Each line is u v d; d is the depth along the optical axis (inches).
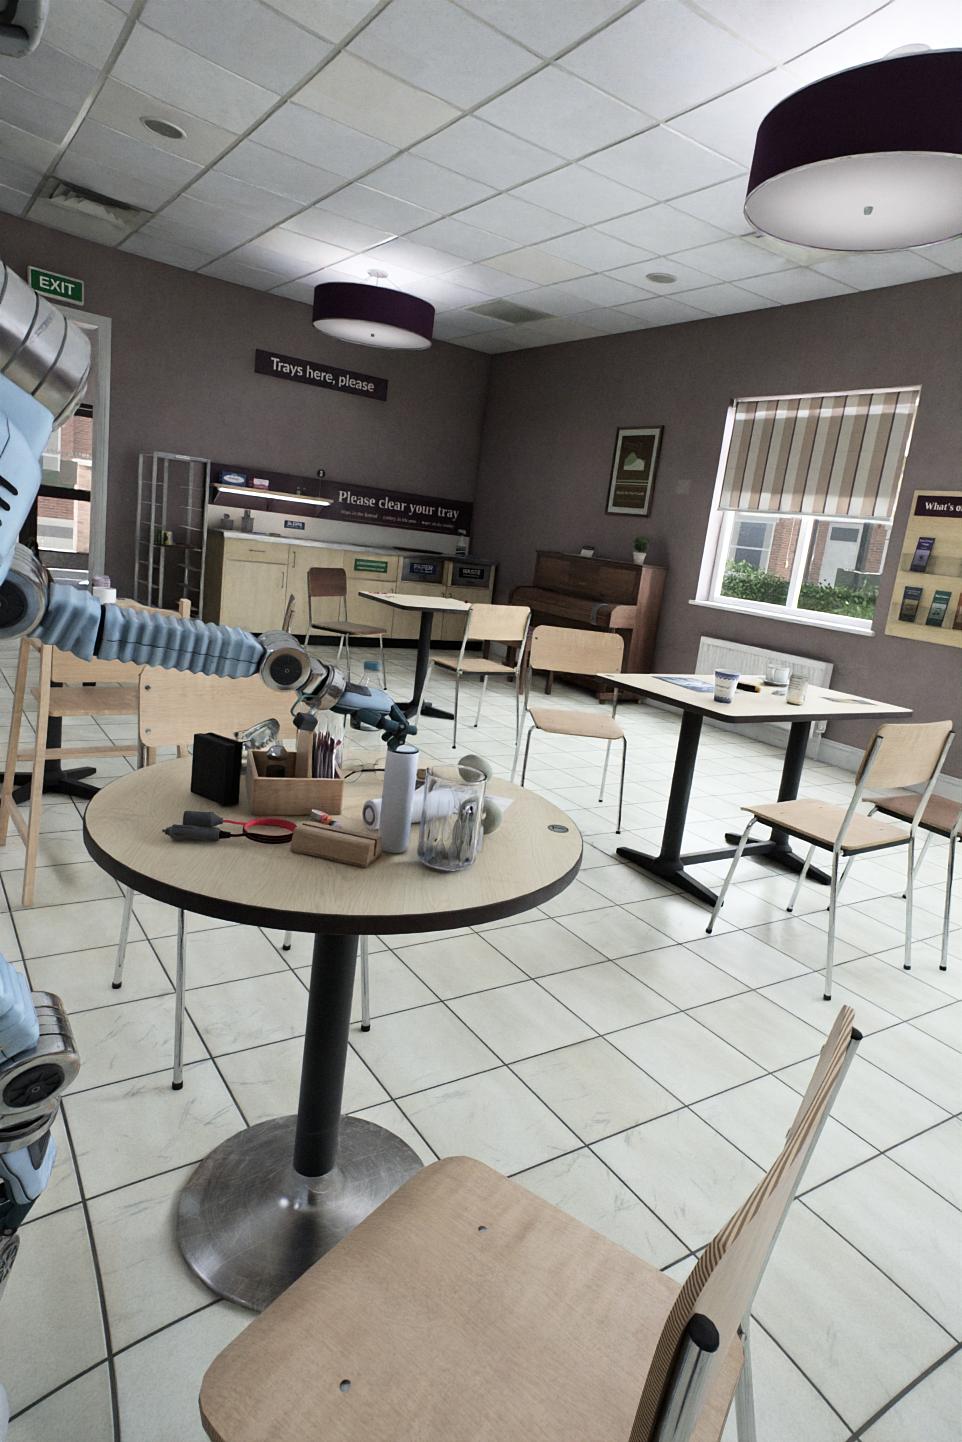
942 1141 79.47
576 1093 78.87
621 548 293.99
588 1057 84.55
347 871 47.94
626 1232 63.90
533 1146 71.40
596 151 162.33
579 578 292.37
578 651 161.37
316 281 278.32
